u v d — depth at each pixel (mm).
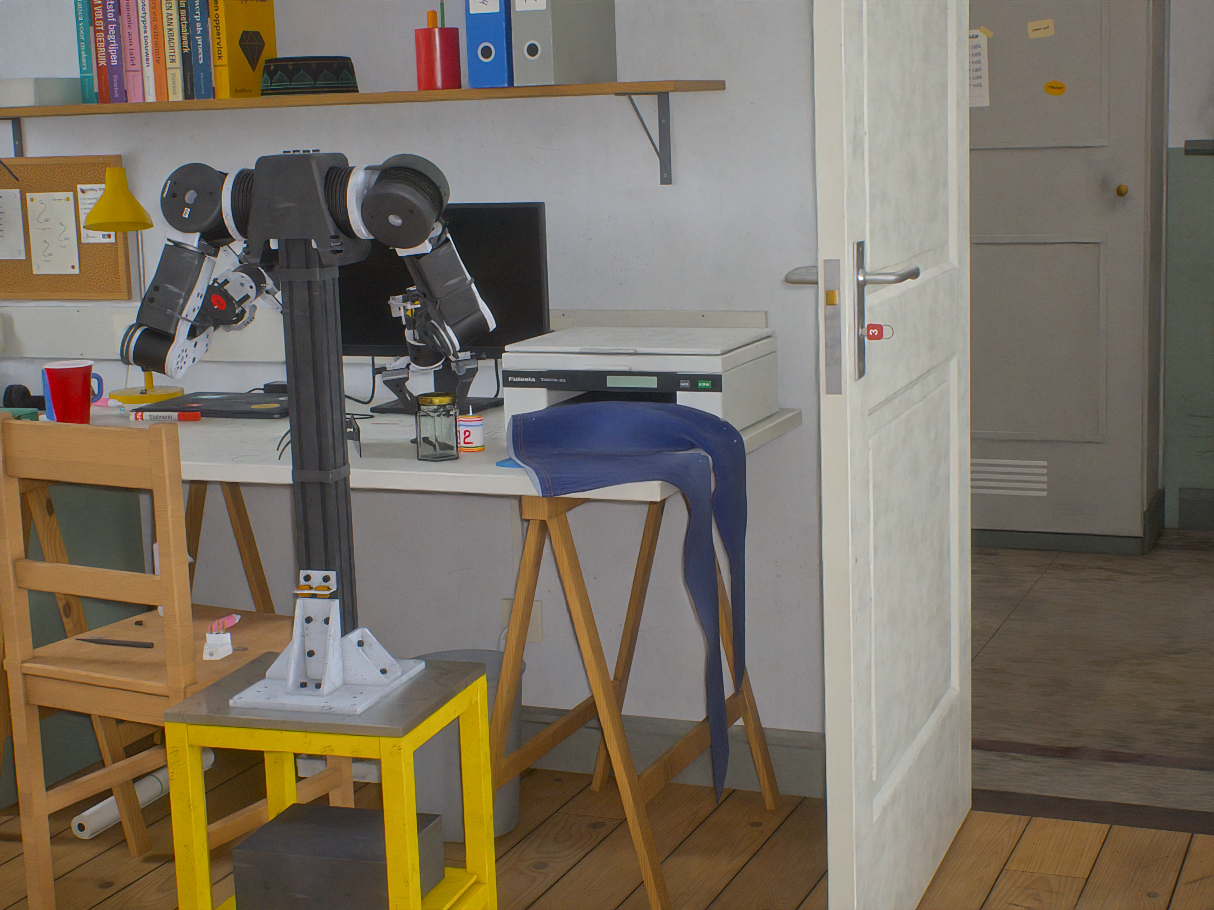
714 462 3120
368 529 4000
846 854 2745
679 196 3619
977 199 5537
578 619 3079
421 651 4002
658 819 3621
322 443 2790
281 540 4085
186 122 3998
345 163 2778
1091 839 3448
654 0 3572
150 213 4069
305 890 2830
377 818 2959
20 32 4115
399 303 2972
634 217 3660
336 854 2820
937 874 3318
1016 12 5407
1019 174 5481
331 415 2803
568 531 3093
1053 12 5370
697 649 3764
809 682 3687
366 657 2832
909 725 3088
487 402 3697
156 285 2777
